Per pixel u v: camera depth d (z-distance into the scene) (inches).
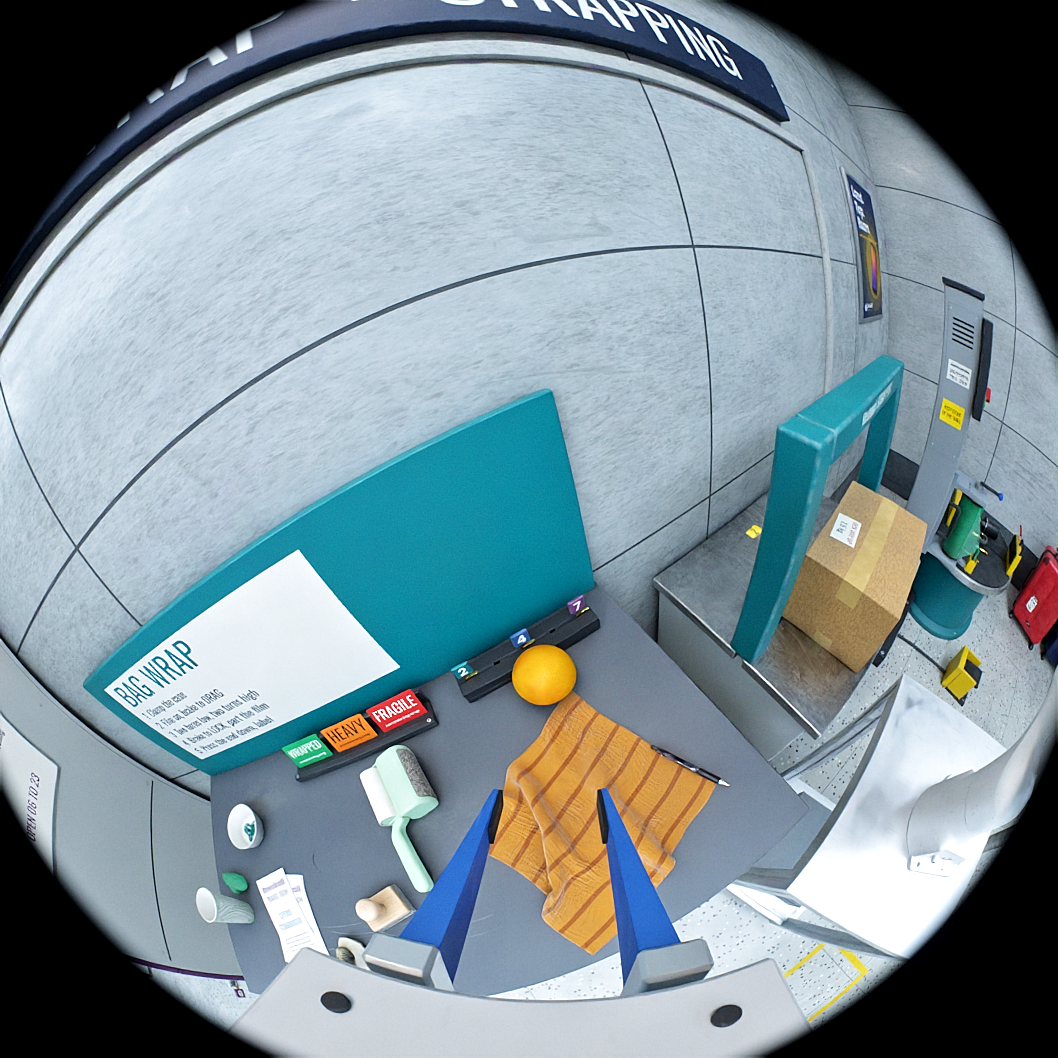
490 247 14.82
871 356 42.09
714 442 29.82
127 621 13.93
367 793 18.59
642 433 25.51
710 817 13.97
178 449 12.57
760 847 11.29
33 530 7.11
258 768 22.24
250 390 13.42
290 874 14.50
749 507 36.92
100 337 6.88
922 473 24.40
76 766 8.27
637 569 33.58
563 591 27.82
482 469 19.77
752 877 14.13
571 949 9.87
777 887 9.83
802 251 22.55
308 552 17.47
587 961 9.02
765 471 36.97
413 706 23.81
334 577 18.89
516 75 8.00
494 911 12.59
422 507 19.32
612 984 18.66
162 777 20.10
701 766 16.53
